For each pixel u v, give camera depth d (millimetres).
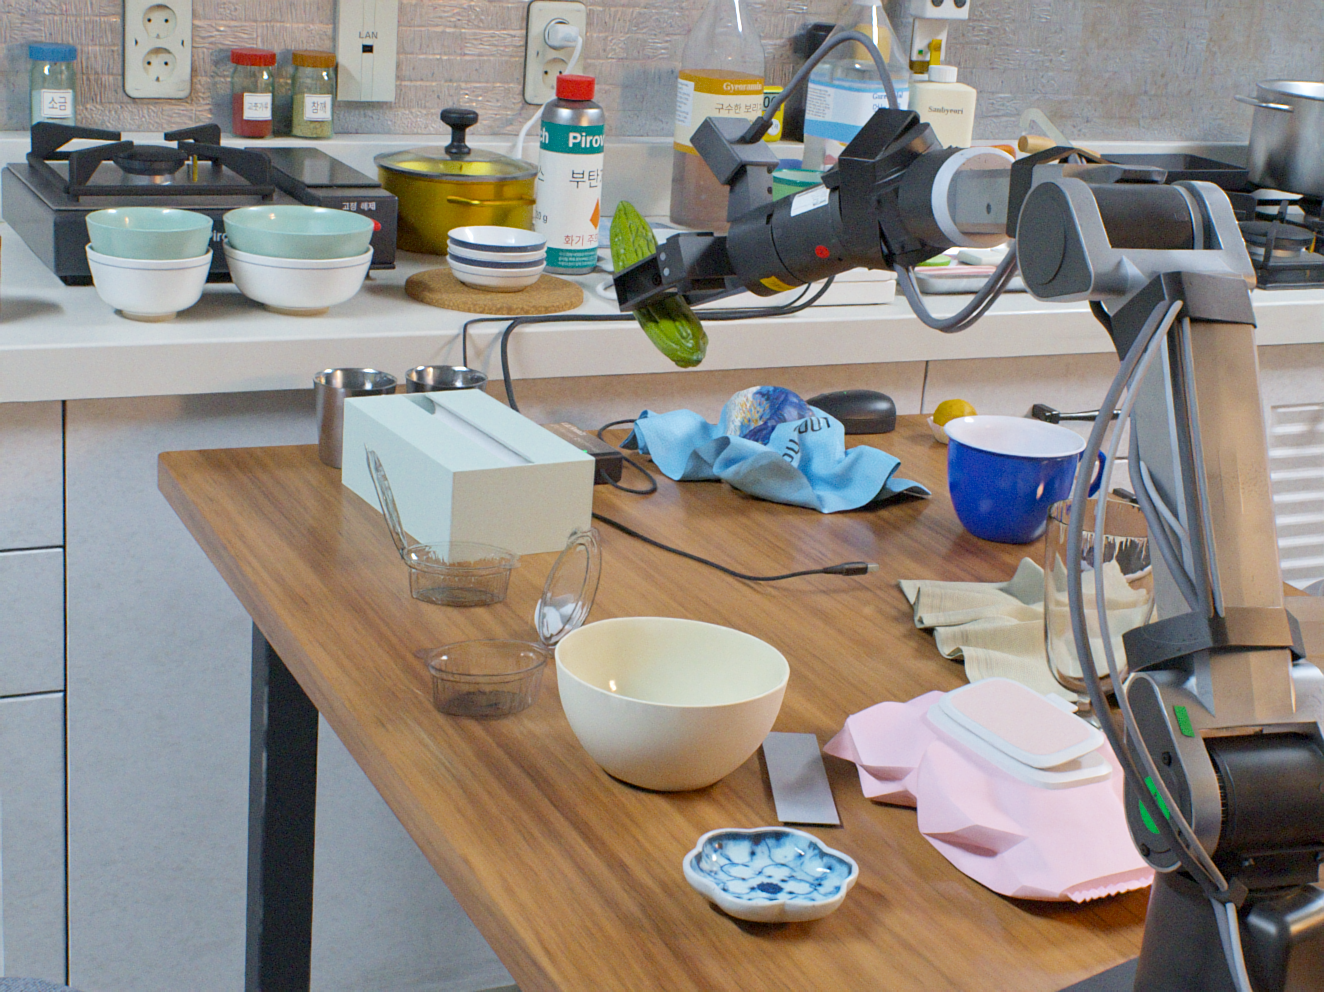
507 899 1171
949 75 2564
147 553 1979
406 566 1663
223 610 2029
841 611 1644
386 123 2559
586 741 1303
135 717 2022
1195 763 971
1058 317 2342
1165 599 1016
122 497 1952
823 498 1881
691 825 1275
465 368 1956
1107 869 1194
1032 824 1215
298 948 1971
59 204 2075
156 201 2129
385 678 1449
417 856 2208
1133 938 1185
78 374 1879
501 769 1327
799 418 1939
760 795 1321
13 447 1893
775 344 2190
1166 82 3056
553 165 2273
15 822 2000
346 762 2138
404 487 1736
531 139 2613
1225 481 1008
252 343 1942
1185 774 968
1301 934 973
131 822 2053
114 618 1983
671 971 1112
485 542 1688
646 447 1969
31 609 1945
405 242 2356
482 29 2577
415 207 2340
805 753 1375
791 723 1431
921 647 1585
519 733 1381
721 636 1387
